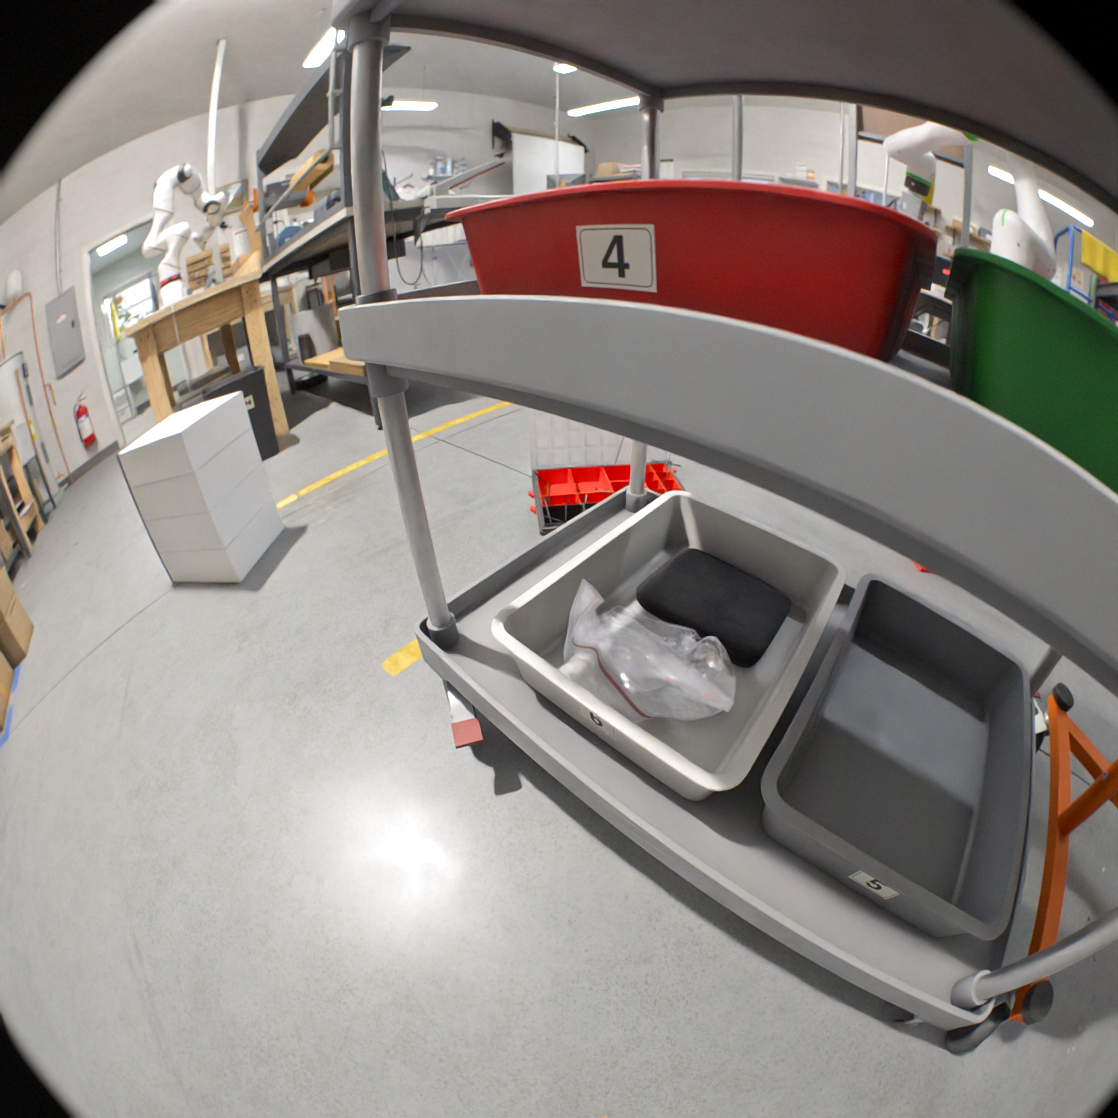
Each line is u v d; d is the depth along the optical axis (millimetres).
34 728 501
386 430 392
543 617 546
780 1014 359
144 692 670
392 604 894
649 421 176
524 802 594
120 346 3221
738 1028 354
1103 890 282
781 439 141
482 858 530
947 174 2253
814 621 501
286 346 2213
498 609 632
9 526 1068
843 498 136
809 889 342
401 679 751
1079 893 312
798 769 437
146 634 802
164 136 1081
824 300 144
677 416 165
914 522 120
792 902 335
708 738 473
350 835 535
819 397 124
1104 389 73
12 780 361
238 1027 281
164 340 1105
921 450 107
